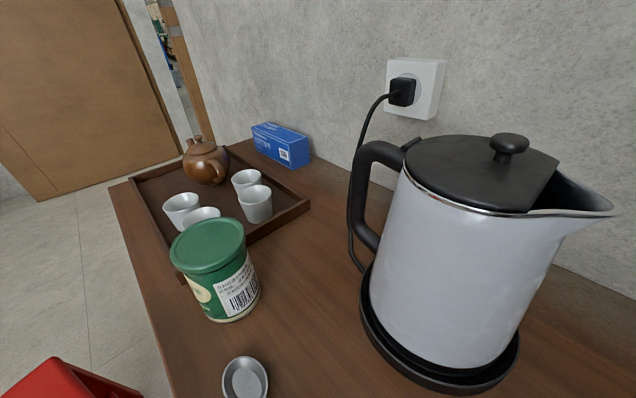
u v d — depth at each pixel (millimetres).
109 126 1777
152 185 611
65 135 1650
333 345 293
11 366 859
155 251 437
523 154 194
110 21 1586
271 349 293
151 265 411
